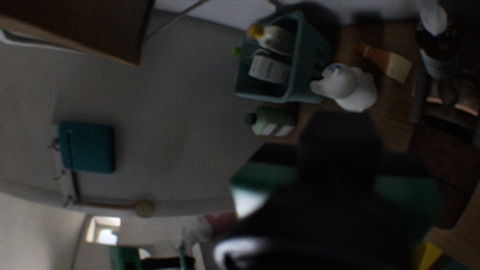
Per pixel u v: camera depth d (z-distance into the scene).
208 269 1.008
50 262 0.603
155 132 0.552
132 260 0.212
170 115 0.561
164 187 0.617
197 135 0.624
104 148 0.422
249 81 0.541
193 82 0.565
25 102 0.277
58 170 0.385
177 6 0.414
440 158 0.085
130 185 0.552
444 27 0.078
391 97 0.248
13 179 0.263
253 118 0.431
